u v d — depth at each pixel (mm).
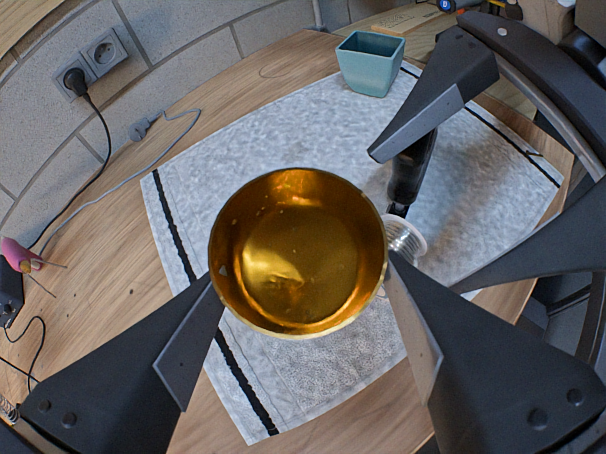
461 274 251
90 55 301
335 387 226
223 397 237
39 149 354
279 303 142
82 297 333
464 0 286
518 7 91
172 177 399
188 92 537
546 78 73
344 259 145
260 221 144
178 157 420
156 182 403
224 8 446
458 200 291
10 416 204
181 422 231
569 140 76
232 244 131
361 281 128
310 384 232
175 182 391
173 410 62
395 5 740
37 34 220
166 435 54
